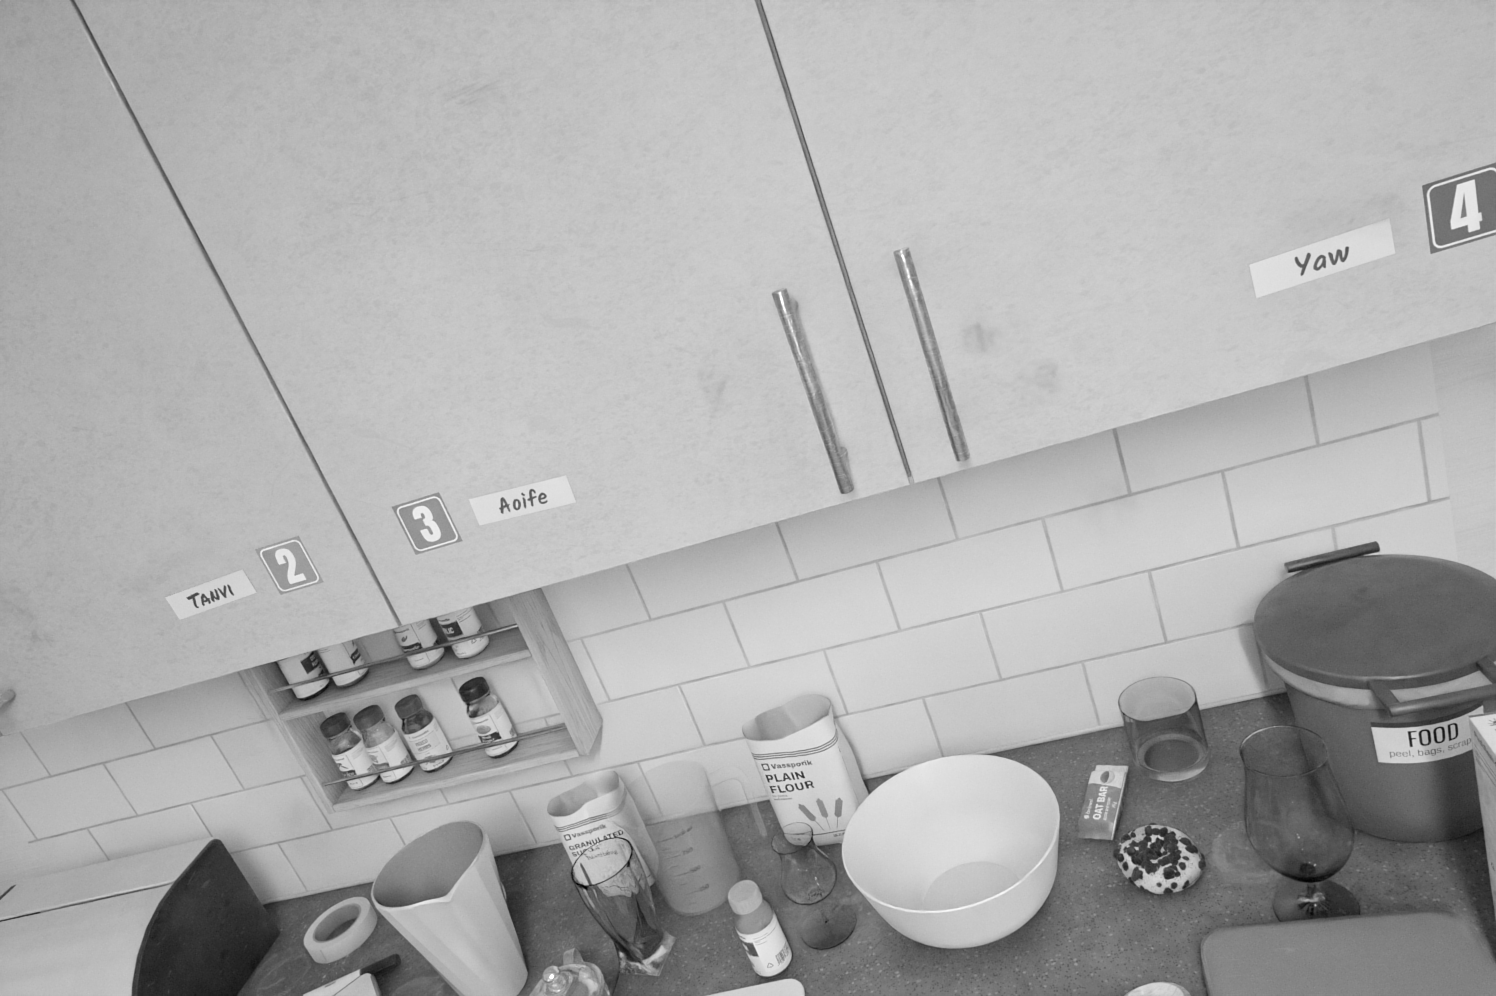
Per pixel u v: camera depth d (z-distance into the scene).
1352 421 1.096
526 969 1.231
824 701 1.247
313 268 0.841
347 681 1.340
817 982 1.071
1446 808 0.946
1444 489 1.110
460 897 1.124
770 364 0.822
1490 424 1.086
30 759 1.538
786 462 0.852
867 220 0.770
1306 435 1.108
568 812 1.323
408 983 1.298
